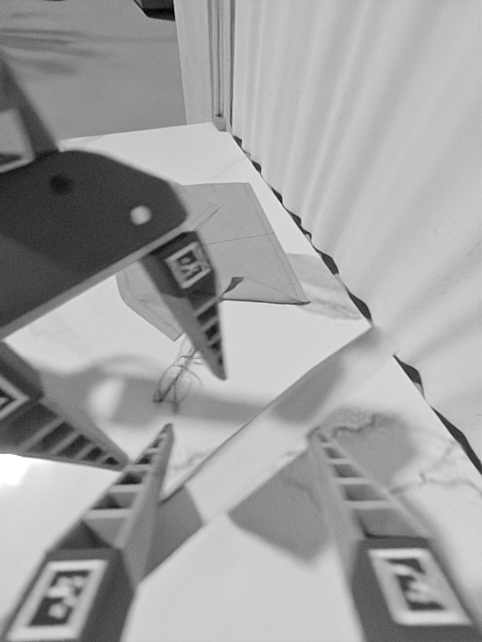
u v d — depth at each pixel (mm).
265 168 697
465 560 336
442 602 71
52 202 84
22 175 79
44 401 98
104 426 385
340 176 469
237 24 636
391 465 385
